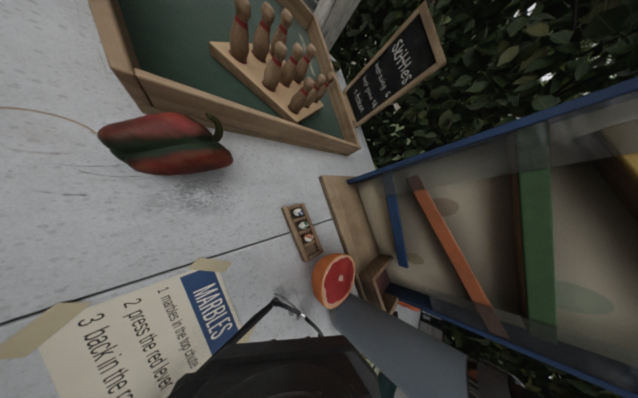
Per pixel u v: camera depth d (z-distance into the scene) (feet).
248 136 0.752
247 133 0.730
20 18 0.382
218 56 0.653
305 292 0.761
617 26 0.830
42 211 0.341
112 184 0.419
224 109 0.549
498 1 1.497
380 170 0.953
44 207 0.344
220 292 0.525
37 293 0.316
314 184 1.009
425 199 0.807
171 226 0.481
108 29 0.365
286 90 0.871
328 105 1.314
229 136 0.684
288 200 0.827
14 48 0.366
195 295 0.480
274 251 0.700
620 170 0.425
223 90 0.665
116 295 0.381
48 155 0.363
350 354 0.271
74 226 0.364
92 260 0.370
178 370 0.419
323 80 0.790
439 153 0.698
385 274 1.274
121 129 0.336
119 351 0.364
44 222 0.340
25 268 0.314
